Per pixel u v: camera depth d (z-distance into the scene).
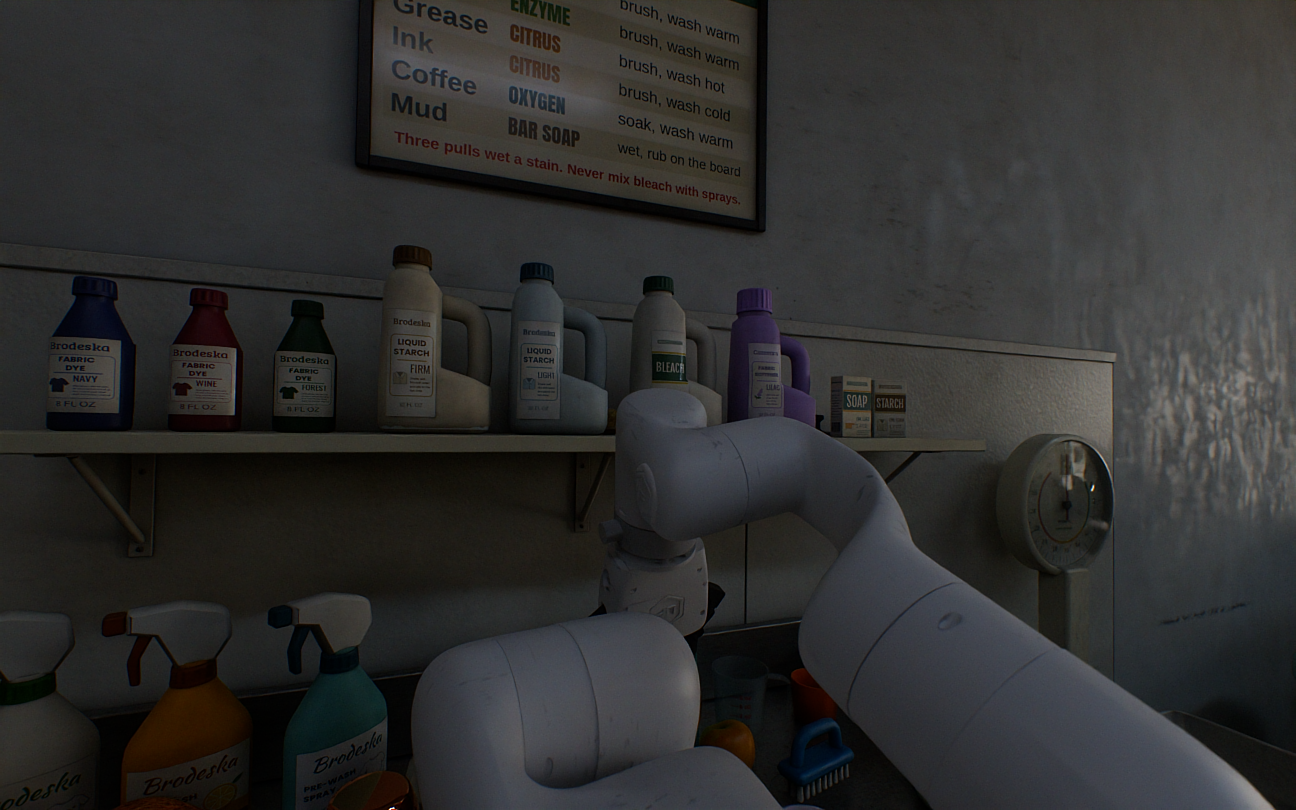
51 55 0.619
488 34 0.786
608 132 0.848
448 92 0.765
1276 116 1.577
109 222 0.635
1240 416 1.488
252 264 0.684
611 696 0.306
